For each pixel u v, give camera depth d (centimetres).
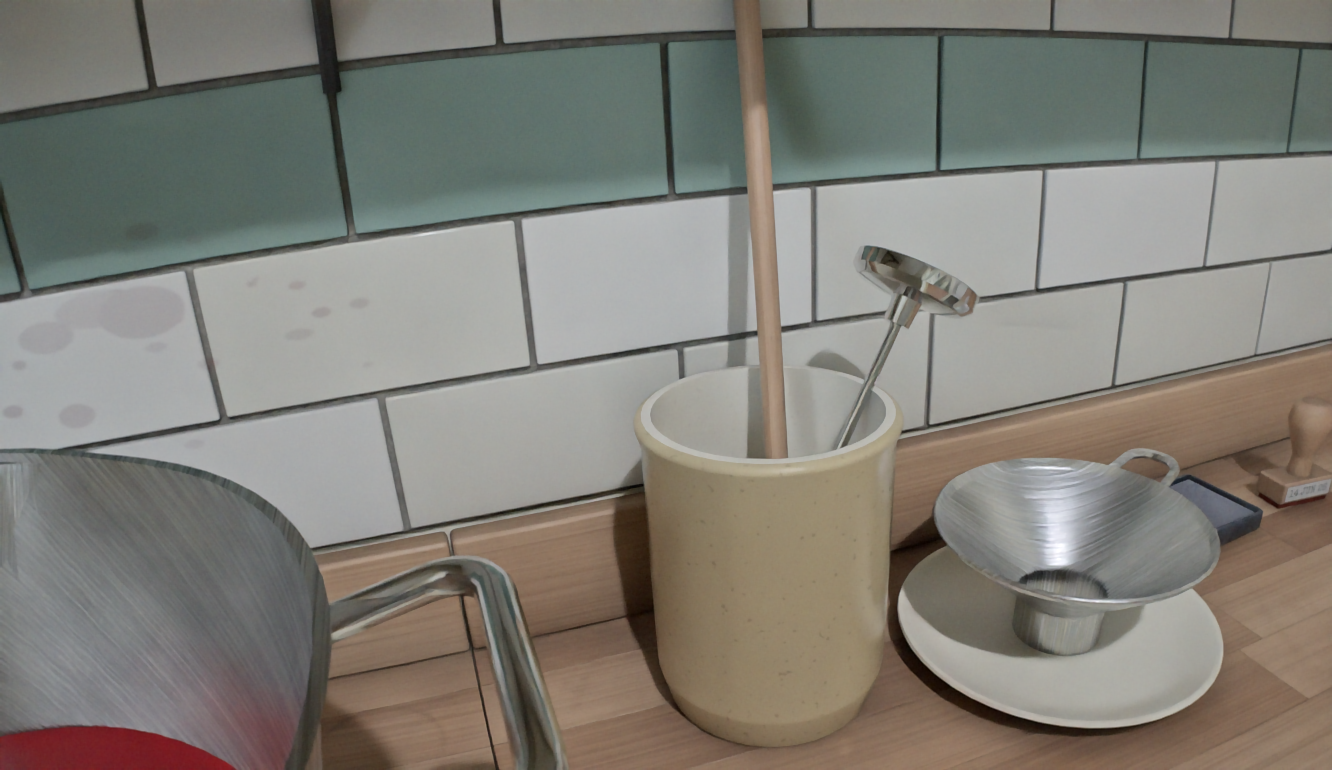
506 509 44.8
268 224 36.1
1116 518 44.2
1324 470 53.9
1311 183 55.7
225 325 37.0
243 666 20.9
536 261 40.6
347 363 39.4
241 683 21.1
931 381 50.6
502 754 38.5
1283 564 47.6
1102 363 54.6
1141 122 49.1
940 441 50.9
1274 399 60.5
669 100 40.1
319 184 36.2
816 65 41.4
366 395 40.6
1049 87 46.0
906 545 52.8
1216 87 49.9
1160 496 43.2
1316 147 54.7
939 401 51.2
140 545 22.3
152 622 22.6
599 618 47.5
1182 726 36.7
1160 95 48.7
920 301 37.0
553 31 37.1
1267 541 50.1
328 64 34.2
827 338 47.2
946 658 41.8
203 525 21.0
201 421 38.0
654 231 41.9
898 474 50.6
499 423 43.0
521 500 44.8
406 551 42.5
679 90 39.8
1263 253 56.4
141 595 22.6
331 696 42.5
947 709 39.6
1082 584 44.0
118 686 23.4
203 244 35.4
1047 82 45.9
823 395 41.1
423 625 44.2
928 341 49.8
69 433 36.0
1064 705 38.0
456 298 40.1
